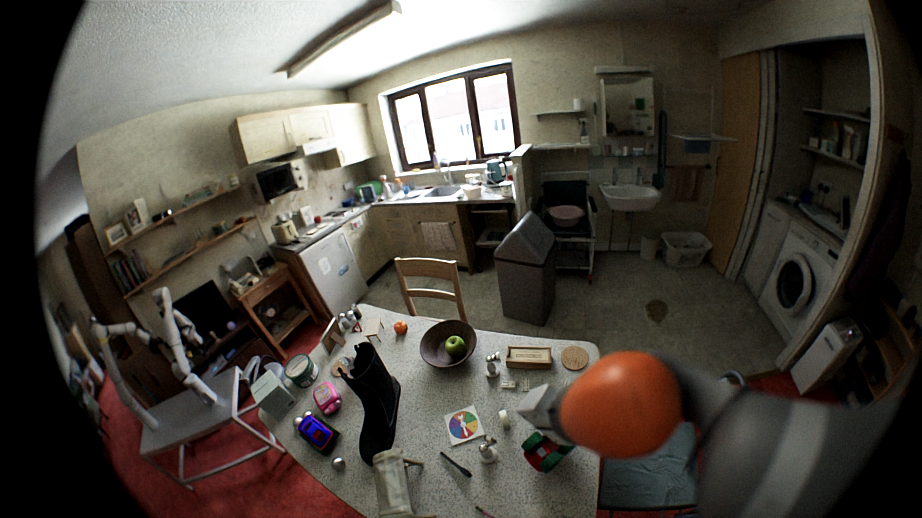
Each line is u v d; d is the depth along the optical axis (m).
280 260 1.744
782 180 1.027
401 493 0.270
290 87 1.756
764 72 0.869
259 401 0.433
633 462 0.465
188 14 0.289
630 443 0.134
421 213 2.276
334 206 2.520
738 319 1.166
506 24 1.619
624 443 0.138
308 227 2.015
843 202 0.446
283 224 1.611
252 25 0.648
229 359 0.975
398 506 0.241
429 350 0.773
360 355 0.591
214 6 0.368
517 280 1.576
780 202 1.001
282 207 1.874
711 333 1.177
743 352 0.930
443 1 1.120
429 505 0.316
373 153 2.771
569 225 1.965
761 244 1.204
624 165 2.048
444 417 0.556
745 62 1.018
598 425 0.165
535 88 2.018
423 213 2.268
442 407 0.591
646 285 1.824
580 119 1.937
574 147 1.959
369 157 2.707
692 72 1.484
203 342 0.773
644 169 1.996
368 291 2.349
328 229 1.877
